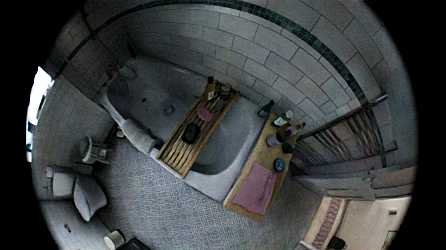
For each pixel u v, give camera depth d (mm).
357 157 411
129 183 952
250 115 749
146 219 872
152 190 989
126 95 949
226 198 583
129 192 921
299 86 465
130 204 881
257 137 712
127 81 881
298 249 869
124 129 579
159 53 743
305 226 1058
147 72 965
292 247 944
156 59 803
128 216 824
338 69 242
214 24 376
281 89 558
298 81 446
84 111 535
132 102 1064
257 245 945
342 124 422
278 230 1025
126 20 359
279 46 348
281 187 1188
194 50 598
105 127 949
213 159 1016
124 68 756
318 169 1002
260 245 947
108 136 1033
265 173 622
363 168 443
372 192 285
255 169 622
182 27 438
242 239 960
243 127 823
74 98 343
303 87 453
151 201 951
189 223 952
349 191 567
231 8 266
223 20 340
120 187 909
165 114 1098
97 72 497
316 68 322
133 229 782
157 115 1083
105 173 899
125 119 650
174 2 262
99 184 827
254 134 714
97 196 647
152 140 608
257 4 210
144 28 472
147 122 1046
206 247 882
